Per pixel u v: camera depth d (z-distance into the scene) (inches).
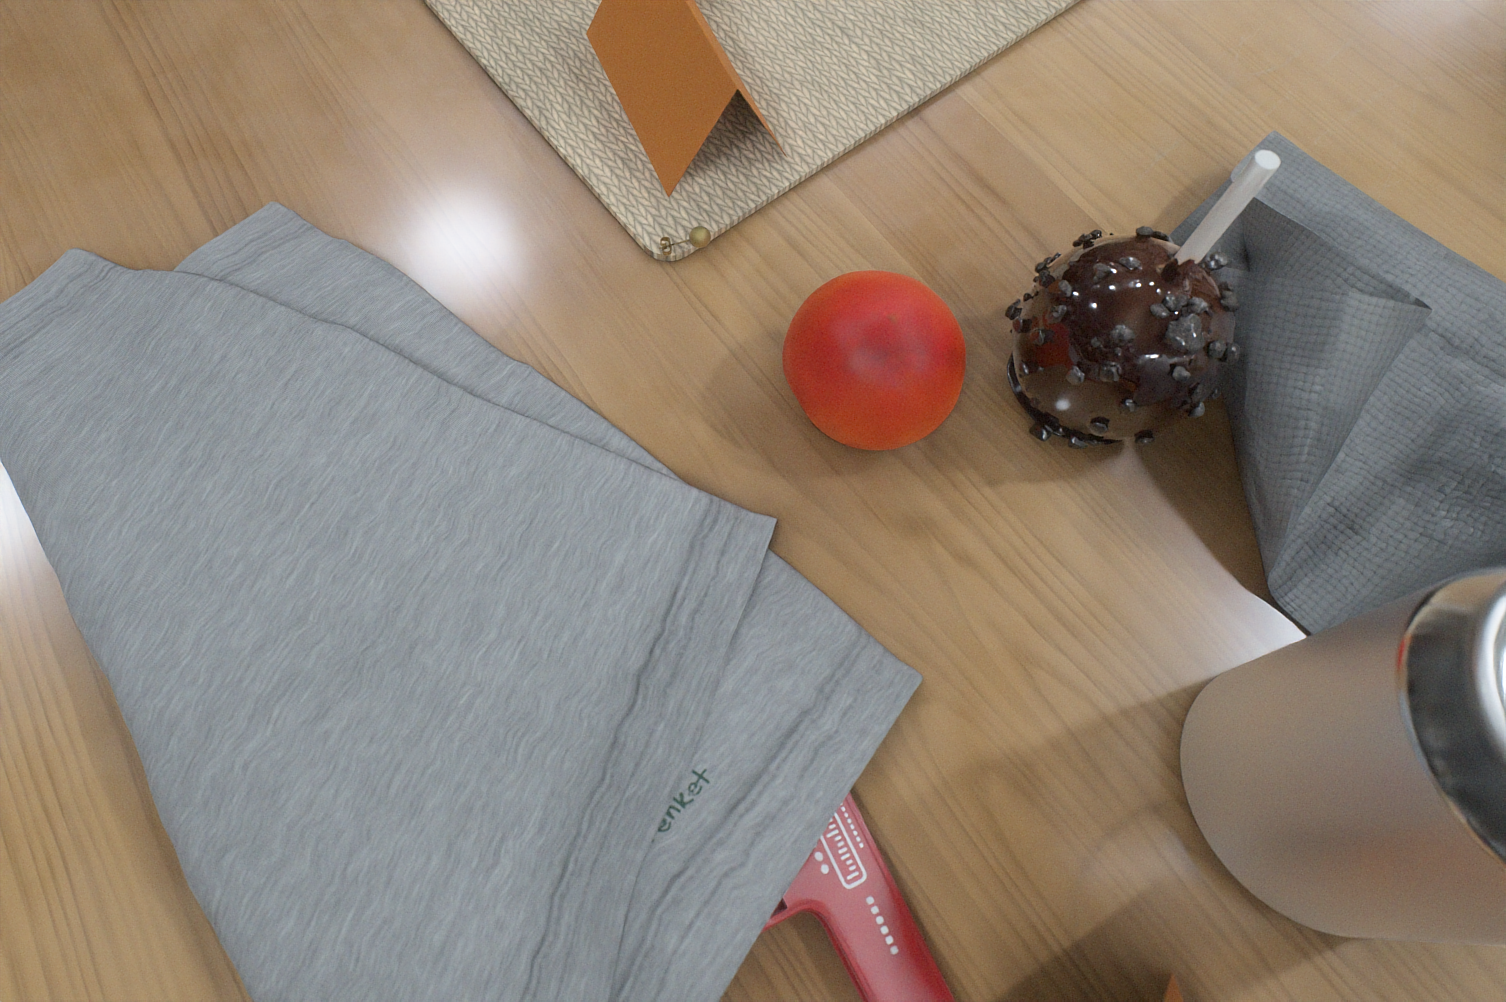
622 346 14.62
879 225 15.53
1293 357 12.23
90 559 12.38
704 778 11.20
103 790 11.88
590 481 13.20
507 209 15.87
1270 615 12.50
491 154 16.42
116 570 12.25
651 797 10.96
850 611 12.67
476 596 12.48
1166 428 12.72
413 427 13.53
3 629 12.85
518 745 11.64
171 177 16.38
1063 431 13.59
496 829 11.21
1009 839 11.37
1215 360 11.98
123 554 12.33
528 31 17.50
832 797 11.16
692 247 15.24
